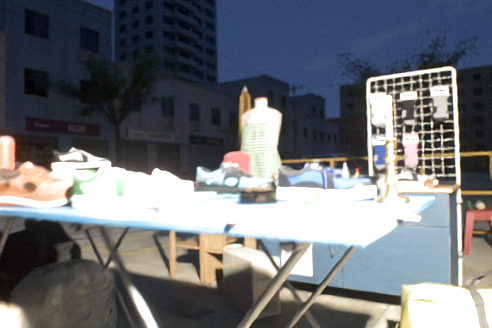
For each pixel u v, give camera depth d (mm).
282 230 588
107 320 1579
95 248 1887
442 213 2012
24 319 1337
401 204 915
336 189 1052
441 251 2013
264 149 3011
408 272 2100
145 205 919
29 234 1597
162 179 1450
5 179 1100
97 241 4858
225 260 2465
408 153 2664
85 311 1486
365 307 2295
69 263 1514
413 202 963
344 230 538
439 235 2019
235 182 1285
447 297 1487
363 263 2233
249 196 995
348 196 1026
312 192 1104
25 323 1338
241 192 1013
